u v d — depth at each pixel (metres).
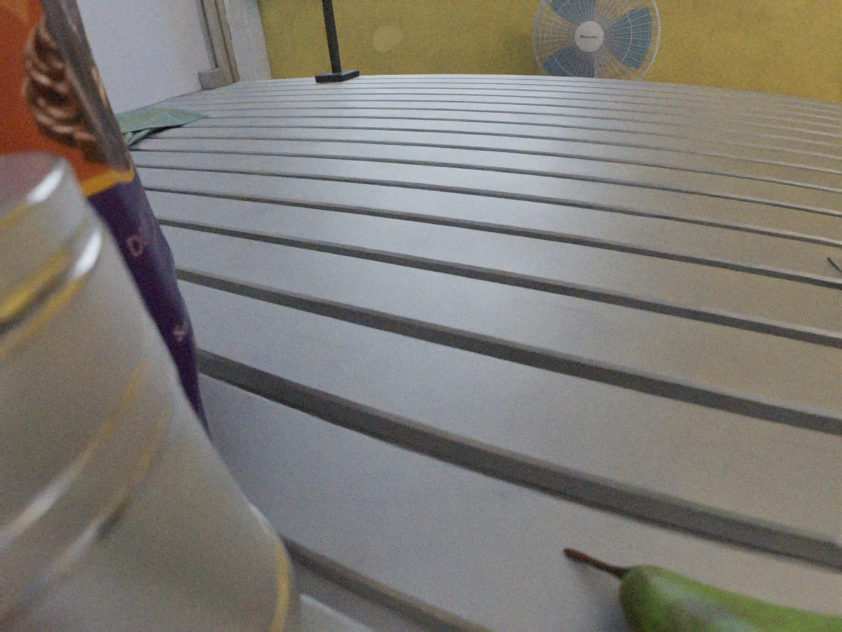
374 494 0.115
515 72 1.477
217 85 0.863
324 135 0.431
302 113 0.536
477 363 0.153
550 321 0.169
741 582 0.087
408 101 0.555
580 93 0.539
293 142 0.419
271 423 0.137
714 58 1.199
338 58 0.753
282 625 0.073
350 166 0.341
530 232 0.234
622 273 0.193
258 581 0.069
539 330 0.165
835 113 0.455
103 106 0.101
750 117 0.426
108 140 0.097
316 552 0.102
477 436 0.128
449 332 0.170
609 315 0.170
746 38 1.131
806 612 0.059
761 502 0.102
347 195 0.291
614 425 0.127
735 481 0.108
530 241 0.222
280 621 0.073
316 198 0.291
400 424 0.136
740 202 0.249
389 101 0.555
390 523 0.108
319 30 1.676
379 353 0.161
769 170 0.294
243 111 0.591
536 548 0.100
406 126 0.436
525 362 0.163
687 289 0.180
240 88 0.817
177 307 0.108
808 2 1.007
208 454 0.062
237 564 0.063
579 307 0.175
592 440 0.124
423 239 0.231
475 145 0.366
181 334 0.108
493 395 0.141
